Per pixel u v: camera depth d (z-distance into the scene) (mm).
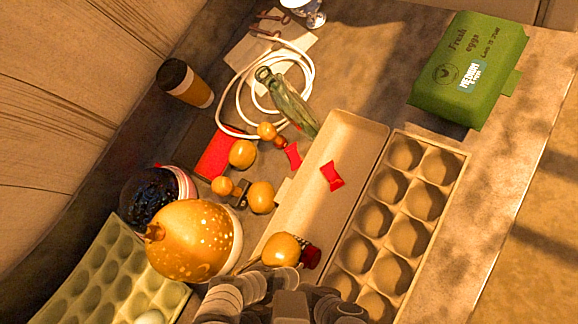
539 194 1145
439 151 432
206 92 643
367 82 550
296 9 580
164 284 509
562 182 1132
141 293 529
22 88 481
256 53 676
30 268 569
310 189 509
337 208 479
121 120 612
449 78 420
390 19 584
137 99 623
